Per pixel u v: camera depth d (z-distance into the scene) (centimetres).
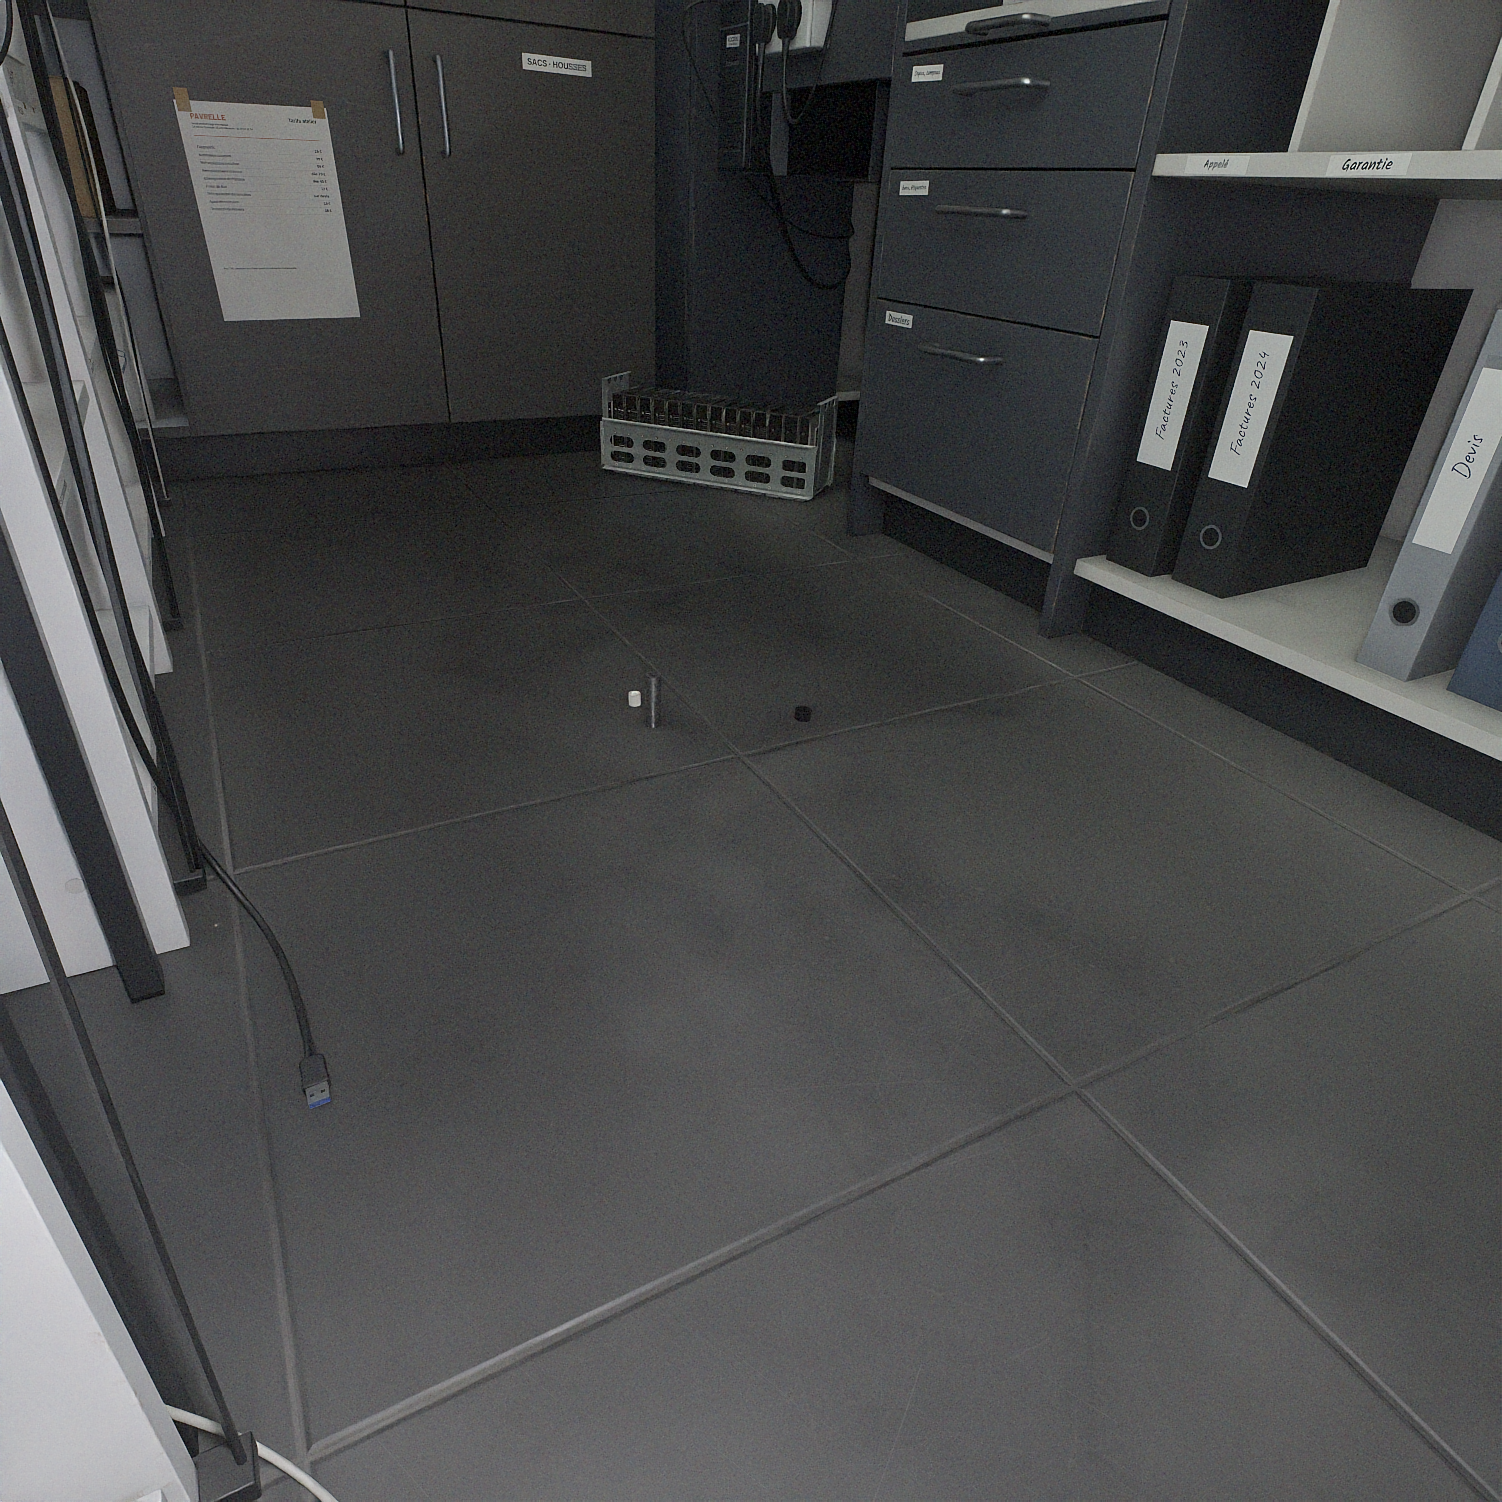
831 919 73.1
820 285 185.0
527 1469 40.9
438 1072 58.8
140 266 186.1
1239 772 95.5
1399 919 76.3
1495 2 87.7
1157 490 110.1
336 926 69.8
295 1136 54.5
